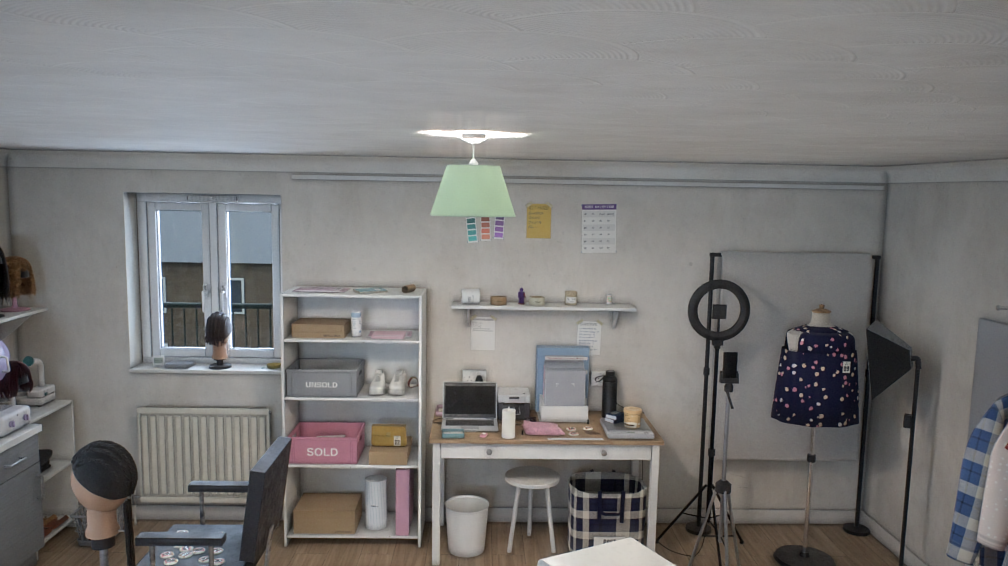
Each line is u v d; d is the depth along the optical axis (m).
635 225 4.761
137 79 1.453
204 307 4.881
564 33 0.964
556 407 4.599
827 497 5.008
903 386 4.557
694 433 4.933
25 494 4.102
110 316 4.748
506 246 4.757
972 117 1.850
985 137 2.430
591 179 4.720
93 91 1.653
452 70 1.277
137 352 4.885
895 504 4.625
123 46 1.109
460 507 4.657
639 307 4.824
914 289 4.457
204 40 1.053
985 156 3.476
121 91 1.645
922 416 4.357
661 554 4.555
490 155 4.273
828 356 4.202
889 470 4.698
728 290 4.374
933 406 4.253
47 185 4.642
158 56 1.190
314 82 1.452
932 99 1.532
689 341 4.859
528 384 4.866
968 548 2.875
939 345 4.206
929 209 4.319
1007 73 1.202
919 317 4.402
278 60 1.208
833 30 0.917
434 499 4.324
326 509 4.585
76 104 1.930
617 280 4.800
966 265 3.982
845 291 4.686
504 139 2.942
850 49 1.032
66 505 4.752
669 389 4.893
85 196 4.656
